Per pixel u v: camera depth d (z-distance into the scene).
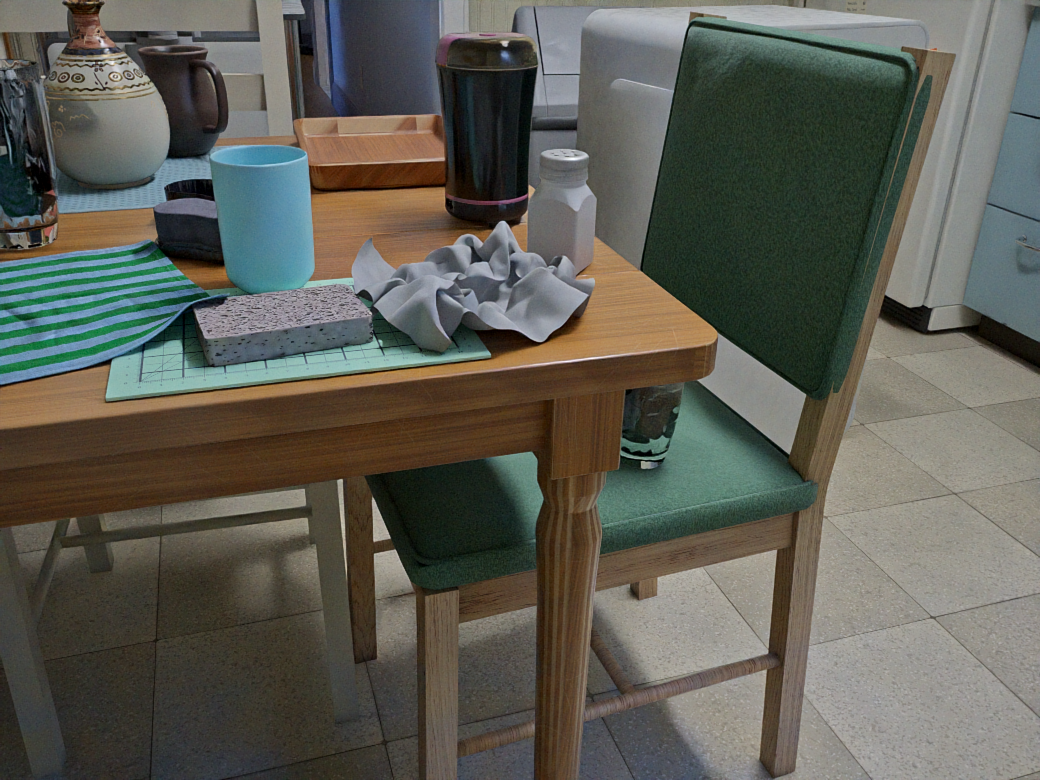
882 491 1.891
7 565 1.087
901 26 1.658
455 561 0.881
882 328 2.679
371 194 1.003
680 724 1.324
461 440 0.709
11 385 0.576
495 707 1.345
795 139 0.985
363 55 4.512
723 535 1.021
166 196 0.877
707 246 1.149
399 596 1.563
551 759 0.891
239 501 1.809
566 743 0.880
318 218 0.917
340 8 5.057
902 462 1.998
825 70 0.946
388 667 1.413
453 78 0.836
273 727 1.303
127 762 1.244
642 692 1.094
